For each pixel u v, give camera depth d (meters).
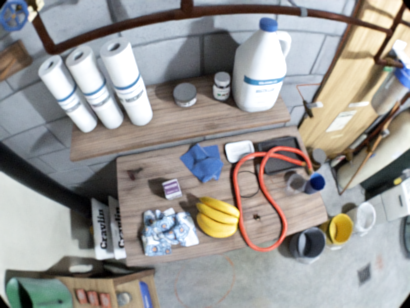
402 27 0.454
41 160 0.883
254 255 1.584
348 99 0.901
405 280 1.261
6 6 0.155
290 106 0.927
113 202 1.256
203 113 0.604
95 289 0.739
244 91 0.534
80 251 1.251
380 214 1.454
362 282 1.377
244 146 1.025
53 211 1.068
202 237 0.861
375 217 1.526
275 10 0.356
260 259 1.568
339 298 1.345
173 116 0.601
